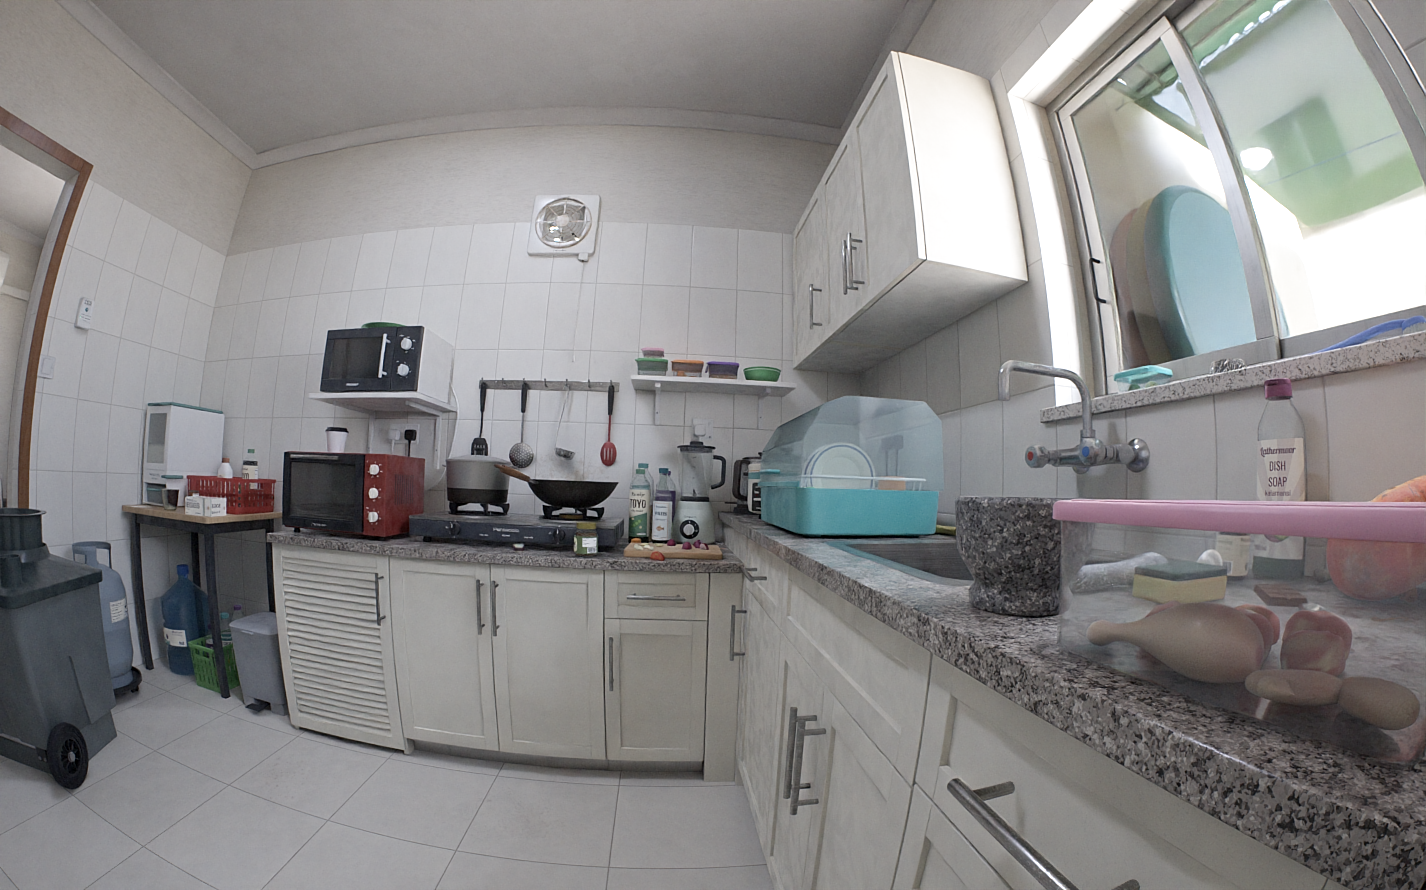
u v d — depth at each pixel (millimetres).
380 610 1379
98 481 1149
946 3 1161
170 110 1116
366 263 1940
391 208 1958
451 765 1383
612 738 1446
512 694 1425
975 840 307
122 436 1290
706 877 1008
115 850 420
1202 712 158
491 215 2012
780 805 936
